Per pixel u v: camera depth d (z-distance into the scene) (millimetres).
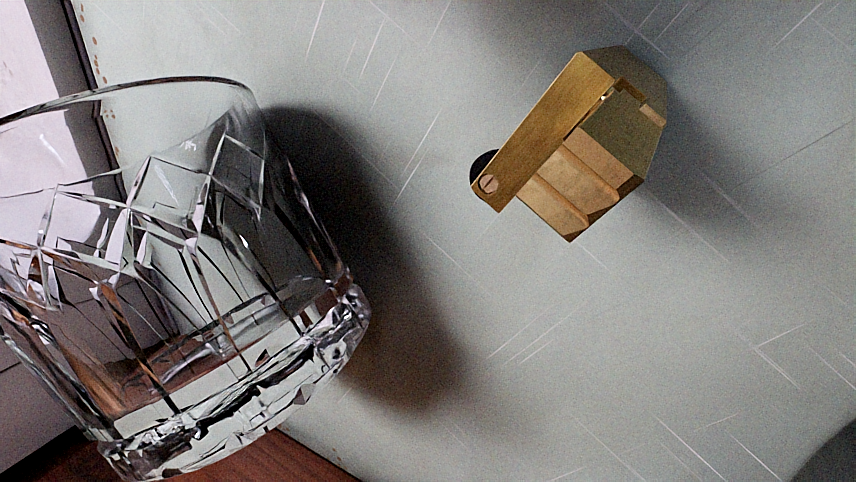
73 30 170
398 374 165
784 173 81
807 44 72
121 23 153
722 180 86
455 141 110
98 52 167
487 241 119
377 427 189
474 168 58
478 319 133
